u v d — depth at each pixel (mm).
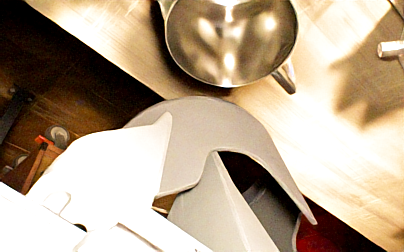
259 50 210
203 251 73
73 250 57
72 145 75
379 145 375
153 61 309
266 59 199
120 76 1344
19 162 1712
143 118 173
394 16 267
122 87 1385
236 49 220
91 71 1334
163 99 1422
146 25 283
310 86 320
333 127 359
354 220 497
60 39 1235
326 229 2162
